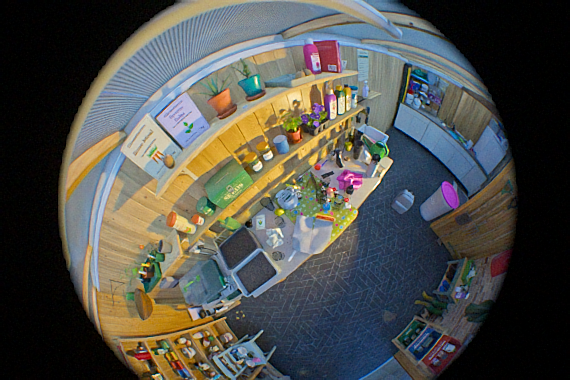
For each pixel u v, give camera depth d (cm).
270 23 15.4
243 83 35.2
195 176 62.0
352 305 128.7
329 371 75.1
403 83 121.4
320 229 96.6
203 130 41.3
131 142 20.1
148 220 50.7
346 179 104.4
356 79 78.0
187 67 22.9
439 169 161.8
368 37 29.6
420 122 156.7
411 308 91.5
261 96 42.9
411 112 160.9
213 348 81.8
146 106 21.8
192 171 59.2
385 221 166.2
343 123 100.4
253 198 110.3
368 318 111.5
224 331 131.6
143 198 42.6
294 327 131.4
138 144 23.1
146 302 47.6
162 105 26.4
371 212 178.6
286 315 142.8
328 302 139.9
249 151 77.2
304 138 82.1
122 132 17.5
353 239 169.9
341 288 144.6
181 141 37.9
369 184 102.2
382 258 145.5
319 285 154.2
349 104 83.3
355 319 117.0
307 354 103.0
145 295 53.0
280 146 73.0
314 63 43.2
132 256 46.3
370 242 160.8
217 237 92.2
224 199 67.5
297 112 77.2
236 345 93.4
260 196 114.8
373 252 153.5
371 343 86.8
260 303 158.0
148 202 46.3
